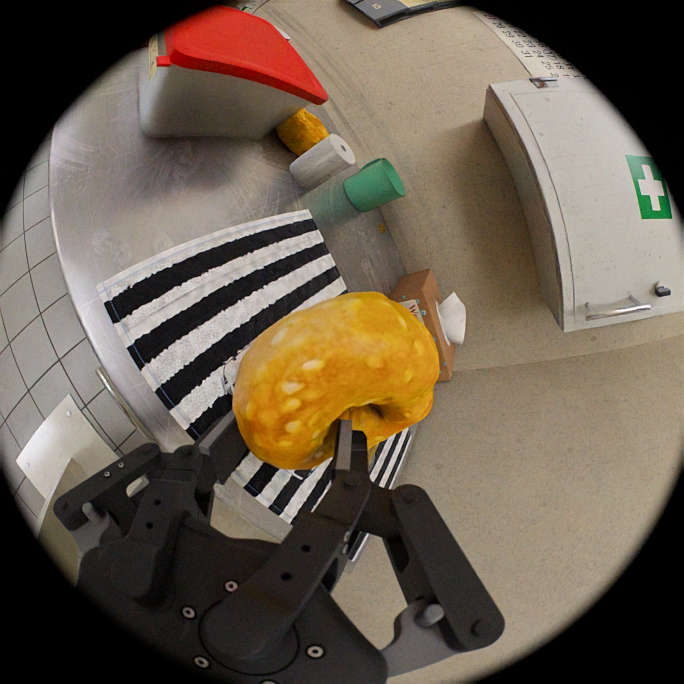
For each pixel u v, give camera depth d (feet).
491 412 1.429
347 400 0.264
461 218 1.326
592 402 0.933
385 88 0.949
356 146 1.332
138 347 0.391
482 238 1.327
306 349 0.235
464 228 1.354
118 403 0.682
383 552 0.938
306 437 0.268
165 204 0.449
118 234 0.352
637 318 0.549
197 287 0.521
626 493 0.360
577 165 0.442
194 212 0.524
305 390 0.234
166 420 0.431
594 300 0.710
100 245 0.316
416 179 1.312
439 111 0.930
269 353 0.245
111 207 0.323
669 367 0.466
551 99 0.300
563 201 0.591
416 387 0.297
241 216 0.655
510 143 0.679
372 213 1.429
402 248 1.661
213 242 0.561
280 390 0.234
